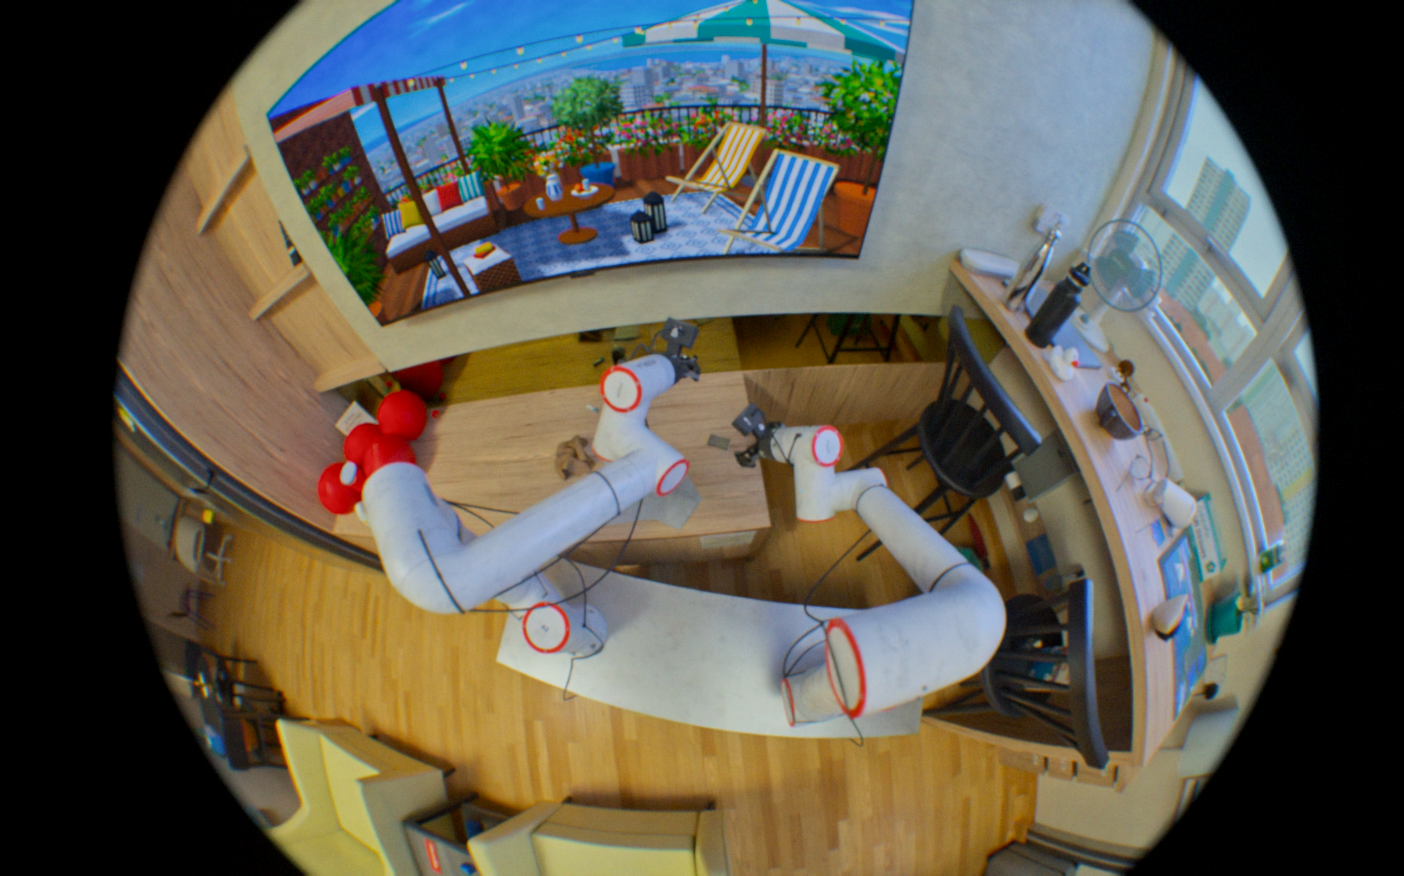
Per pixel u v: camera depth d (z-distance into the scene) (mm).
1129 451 441
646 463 545
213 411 302
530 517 408
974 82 350
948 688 1042
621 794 863
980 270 721
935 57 327
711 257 717
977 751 843
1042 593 872
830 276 852
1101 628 625
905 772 860
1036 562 916
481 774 820
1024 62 251
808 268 828
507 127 392
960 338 668
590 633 724
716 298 894
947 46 295
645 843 531
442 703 978
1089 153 375
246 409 462
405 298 632
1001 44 238
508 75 307
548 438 1099
